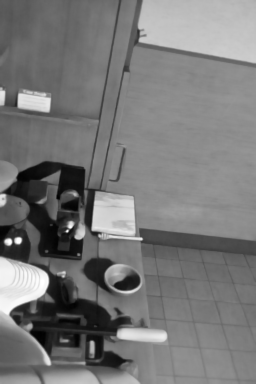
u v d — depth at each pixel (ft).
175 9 5.651
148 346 2.948
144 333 2.627
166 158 7.097
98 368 0.595
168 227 8.062
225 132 6.841
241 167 7.280
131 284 3.381
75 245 3.662
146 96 6.395
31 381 0.497
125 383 0.568
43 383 0.505
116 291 3.183
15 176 3.960
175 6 5.628
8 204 3.832
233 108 6.583
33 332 2.818
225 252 8.546
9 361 0.705
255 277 8.046
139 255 3.770
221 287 7.625
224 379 5.991
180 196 7.611
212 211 7.864
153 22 5.741
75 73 3.913
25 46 3.742
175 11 5.667
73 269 3.462
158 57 6.036
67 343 2.584
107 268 3.365
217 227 8.119
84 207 4.249
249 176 7.406
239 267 8.213
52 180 4.644
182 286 7.458
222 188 7.542
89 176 4.625
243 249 8.520
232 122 6.734
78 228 2.979
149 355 2.886
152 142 6.894
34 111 4.018
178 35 5.863
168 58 6.052
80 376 0.546
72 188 3.914
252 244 8.443
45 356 0.774
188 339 6.477
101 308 3.162
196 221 8.000
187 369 6.012
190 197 7.636
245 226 8.136
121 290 3.335
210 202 7.729
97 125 4.140
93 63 3.863
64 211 3.194
